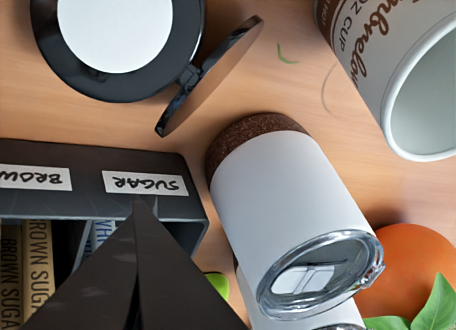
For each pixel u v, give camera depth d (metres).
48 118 0.255
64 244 0.284
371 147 0.360
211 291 0.091
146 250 0.101
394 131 0.234
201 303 0.088
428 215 0.455
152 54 0.200
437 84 0.254
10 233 0.283
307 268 0.244
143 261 0.098
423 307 0.371
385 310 0.381
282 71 0.286
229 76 0.276
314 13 0.263
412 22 0.191
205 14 0.198
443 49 0.256
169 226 0.311
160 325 0.082
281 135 0.281
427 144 0.236
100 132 0.272
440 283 0.348
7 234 0.282
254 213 0.254
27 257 0.256
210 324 0.083
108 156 0.272
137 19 0.198
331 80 0.303
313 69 0.292
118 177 0.262
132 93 0.205
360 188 0.390
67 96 0.250
